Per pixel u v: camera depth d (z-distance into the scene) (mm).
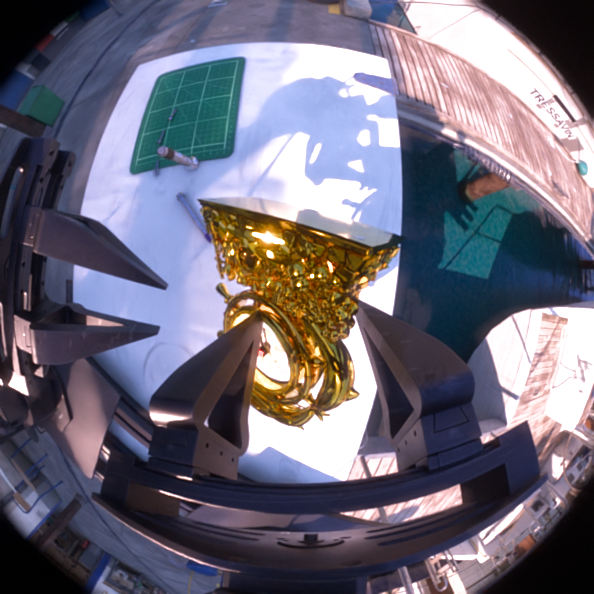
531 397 896
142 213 287
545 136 681
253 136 274
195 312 299
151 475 53
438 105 748
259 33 715
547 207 474
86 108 760
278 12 678
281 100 267
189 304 298
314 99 266
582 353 617
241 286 294
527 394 892
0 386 156
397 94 254
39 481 983
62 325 82
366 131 270
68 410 270
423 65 712
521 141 728
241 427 95
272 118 271
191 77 258
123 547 1232
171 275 295
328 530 289
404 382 65
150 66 254
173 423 64
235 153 277
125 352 307
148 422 301
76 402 272
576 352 690
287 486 51
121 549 1260
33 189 58
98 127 783
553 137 663
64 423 271
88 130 783
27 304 91
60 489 1137
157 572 1325
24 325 66
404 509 980
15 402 175
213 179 281
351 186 279
